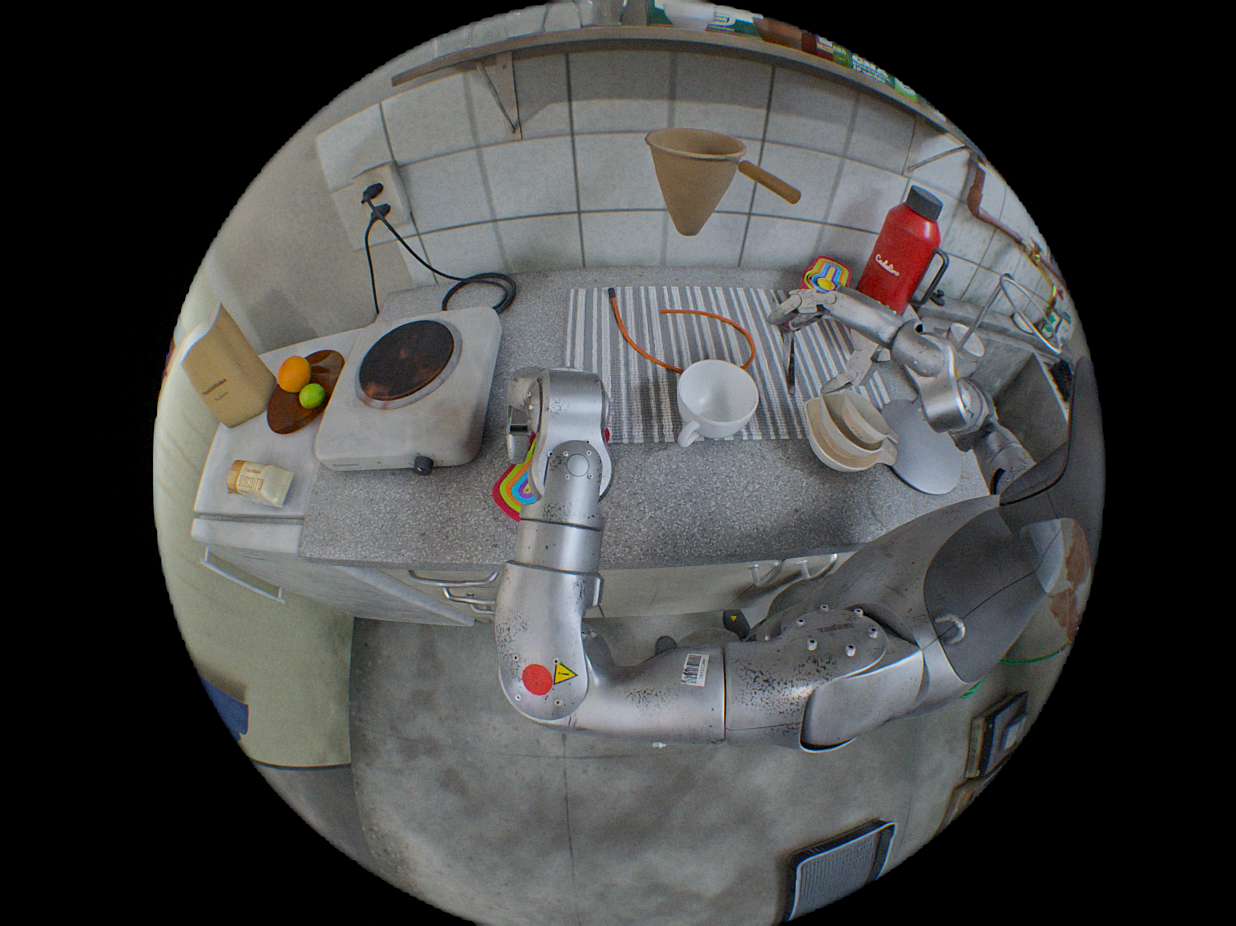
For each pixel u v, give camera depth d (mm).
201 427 599
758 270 733
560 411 270
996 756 752
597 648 264
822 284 644
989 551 206
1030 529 170
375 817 892
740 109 452
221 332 473
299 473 583
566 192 589
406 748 1051
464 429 489
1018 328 727
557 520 256
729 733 208
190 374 451
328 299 705
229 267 514
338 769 967
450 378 528
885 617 226
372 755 1021
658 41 346
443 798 977
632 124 484
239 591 710
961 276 683
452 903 707
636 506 503
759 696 205
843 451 473
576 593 248
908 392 594
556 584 245
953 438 422
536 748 1084
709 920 729
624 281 708
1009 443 318
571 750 1085
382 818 897
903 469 514
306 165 406
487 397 552
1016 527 161
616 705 228
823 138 477
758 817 960
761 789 1008
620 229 661
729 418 548
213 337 448
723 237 677
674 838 939
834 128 454
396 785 978
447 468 529
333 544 475
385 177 472
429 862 827
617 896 819
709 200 407
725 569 698
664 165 372
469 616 1135
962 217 541
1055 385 690
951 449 534
